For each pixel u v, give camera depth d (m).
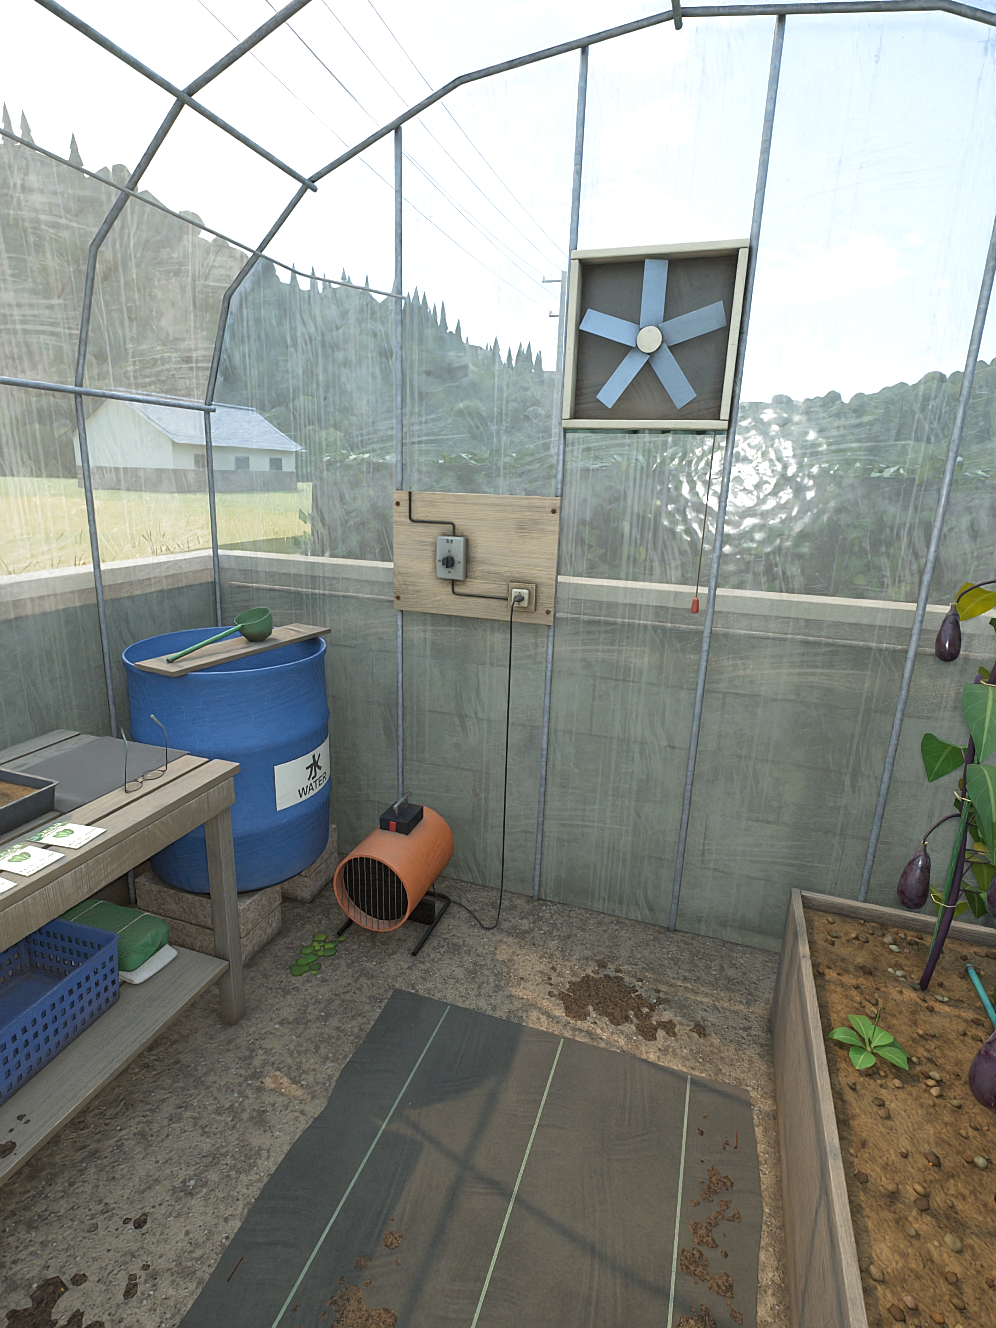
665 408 1.873
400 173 1.944
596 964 2.081
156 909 2.087
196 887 1.997
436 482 2.512
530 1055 1.746
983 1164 1.118
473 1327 1.185
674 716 2.162
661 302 1.781
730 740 2.122
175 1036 1.771
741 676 2.064
